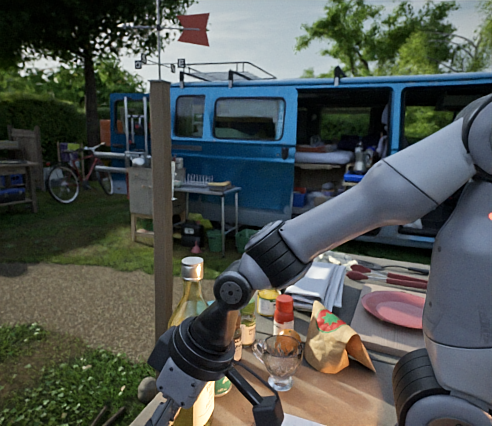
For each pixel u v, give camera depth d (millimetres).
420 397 300
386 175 282
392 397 654
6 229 4777
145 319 2601
